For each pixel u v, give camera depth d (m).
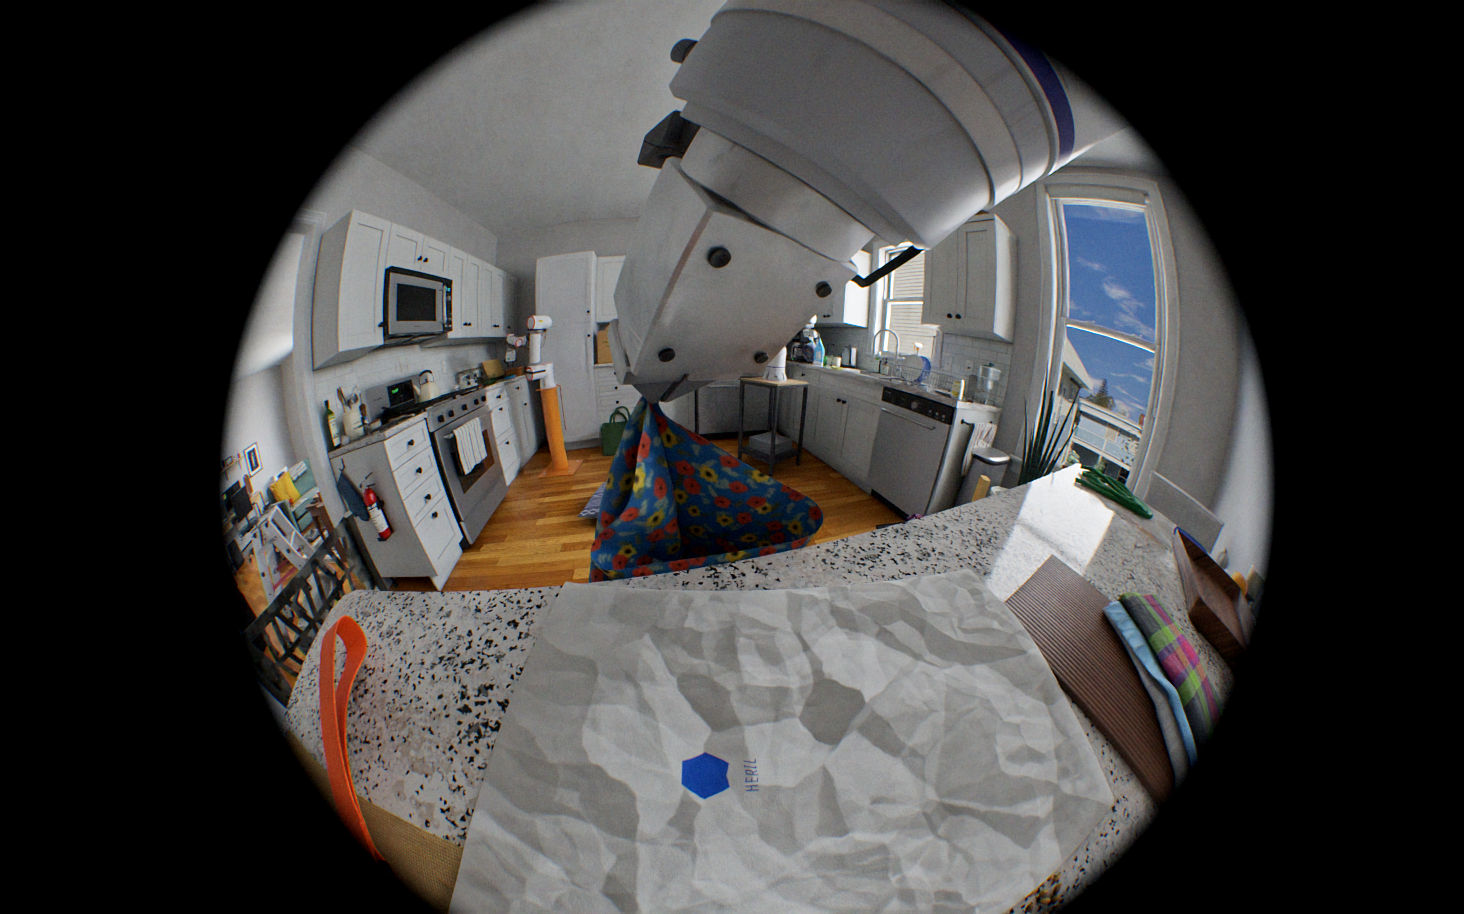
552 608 0.142
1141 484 0.608
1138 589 0.112
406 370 1.100
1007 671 0.102
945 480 1.574
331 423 0.435
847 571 0.190
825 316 2.768
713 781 0.075
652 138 0.077
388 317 0.617
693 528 0.252
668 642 0.135
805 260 0.074
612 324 0.113
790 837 0.054
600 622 0.140
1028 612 0.132
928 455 1.598
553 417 2.250
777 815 0.062
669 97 0.671
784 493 0.221
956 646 0.126
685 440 0.188
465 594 0.135
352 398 0.596
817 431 2.819
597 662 0.118
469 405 1.393
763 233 0.060
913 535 0.228
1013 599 0.146
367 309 0.451
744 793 0.071
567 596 0.152
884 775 0.073
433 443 1.047
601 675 0.112
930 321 1.636
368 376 0.716
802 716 0.102
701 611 0.155
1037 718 0.071
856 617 0.153
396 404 0.990
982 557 0.197
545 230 2.140
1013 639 0.117
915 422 1.595
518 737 0.072
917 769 0.072
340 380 0.476
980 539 0.220
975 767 0.063
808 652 0.133
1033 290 1.030
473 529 1.387
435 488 1.073
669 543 0.218
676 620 0.148
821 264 0.077
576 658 0.118
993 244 0.974
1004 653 0.112
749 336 0.106
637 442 0.180
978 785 0.055
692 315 0.084
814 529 0.235
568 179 1.356
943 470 1.523
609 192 1.780
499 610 0.133
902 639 0.136
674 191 0.057
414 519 0.860
